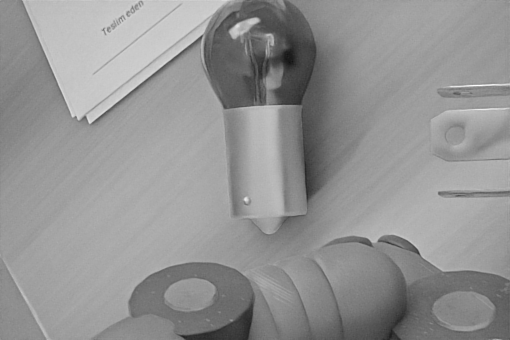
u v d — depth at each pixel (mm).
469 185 266
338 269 181
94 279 308
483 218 264
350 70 280
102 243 308
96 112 310
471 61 268
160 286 178
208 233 294
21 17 324
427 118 271
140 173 304
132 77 306
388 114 276
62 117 316
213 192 294
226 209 293
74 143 314
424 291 191
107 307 306
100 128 310
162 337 169
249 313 174
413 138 273
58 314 313
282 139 271
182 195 298
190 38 299
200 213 296
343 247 185
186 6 299
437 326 184
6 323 583
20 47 323
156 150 302
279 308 177
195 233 296
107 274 307
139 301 176
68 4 315
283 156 271
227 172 276
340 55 282
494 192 230
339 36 282
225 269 181
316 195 282
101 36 310
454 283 192
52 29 317
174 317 173
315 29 285
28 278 318
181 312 173
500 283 192
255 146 270
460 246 266
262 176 270
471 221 266
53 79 318
